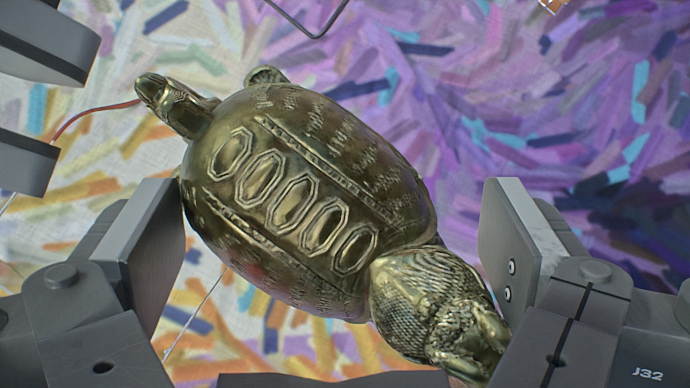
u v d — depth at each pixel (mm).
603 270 98
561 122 440
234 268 136
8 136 68
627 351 97
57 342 75
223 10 440
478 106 438
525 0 461
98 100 418
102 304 91
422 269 127
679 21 467
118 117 416
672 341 94
